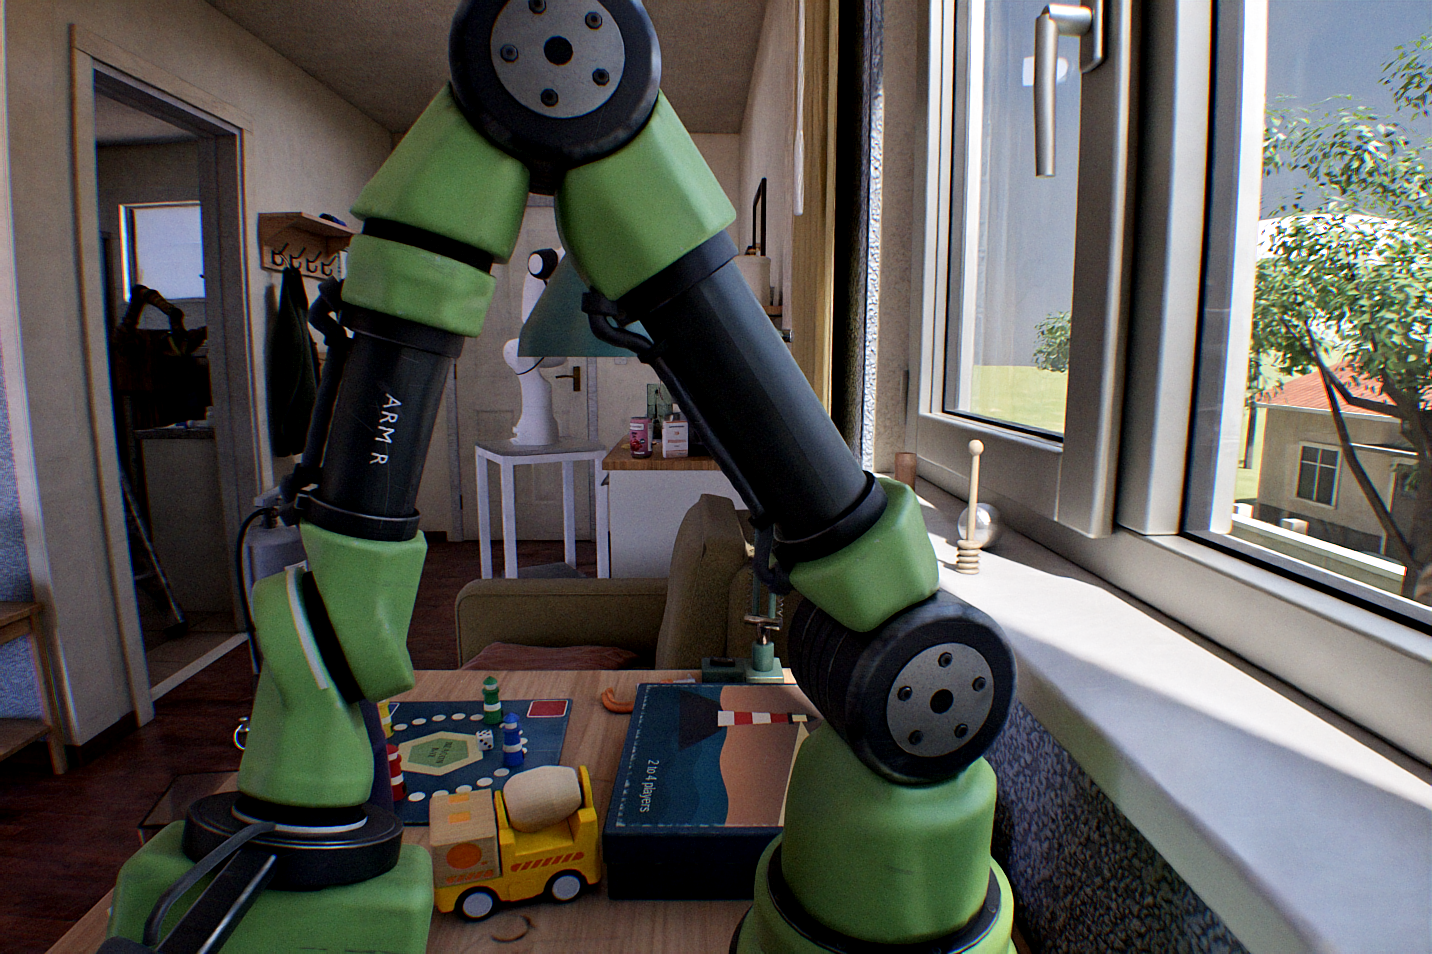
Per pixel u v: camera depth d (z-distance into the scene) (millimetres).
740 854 557
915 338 1074
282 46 2951
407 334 234
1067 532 673
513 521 2649
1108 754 352
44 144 1828
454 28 214
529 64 219
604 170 233
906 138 1100
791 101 1851
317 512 239
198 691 2519
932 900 294
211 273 2841
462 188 226
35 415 1848
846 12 1251
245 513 3006
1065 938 500
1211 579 474
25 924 1378
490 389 4590
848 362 1270
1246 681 415
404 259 225
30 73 1756
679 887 564
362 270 228
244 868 201
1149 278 541
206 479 3230
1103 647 470
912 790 295
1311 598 403
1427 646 328
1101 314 570
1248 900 251
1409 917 224
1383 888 239
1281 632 410
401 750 768
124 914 201
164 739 2179
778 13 2334
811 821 315
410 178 223
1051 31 546
